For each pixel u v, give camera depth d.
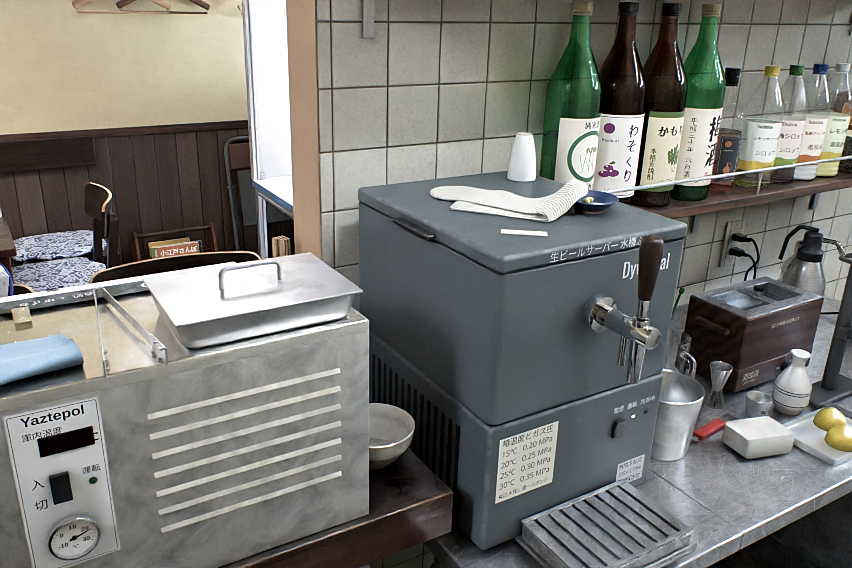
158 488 0.810
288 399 0.860
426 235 1.041
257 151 3.405
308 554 0.934
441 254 1.042
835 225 2.138
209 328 0.786
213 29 3.751
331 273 0.915
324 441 0.907
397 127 1.300
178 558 0.852
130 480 0.790
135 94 3.661
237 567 0.888
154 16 3.592
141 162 3.778
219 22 3.755
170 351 0.792
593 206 1.101
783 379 1.488
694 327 1.623
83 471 0.759
